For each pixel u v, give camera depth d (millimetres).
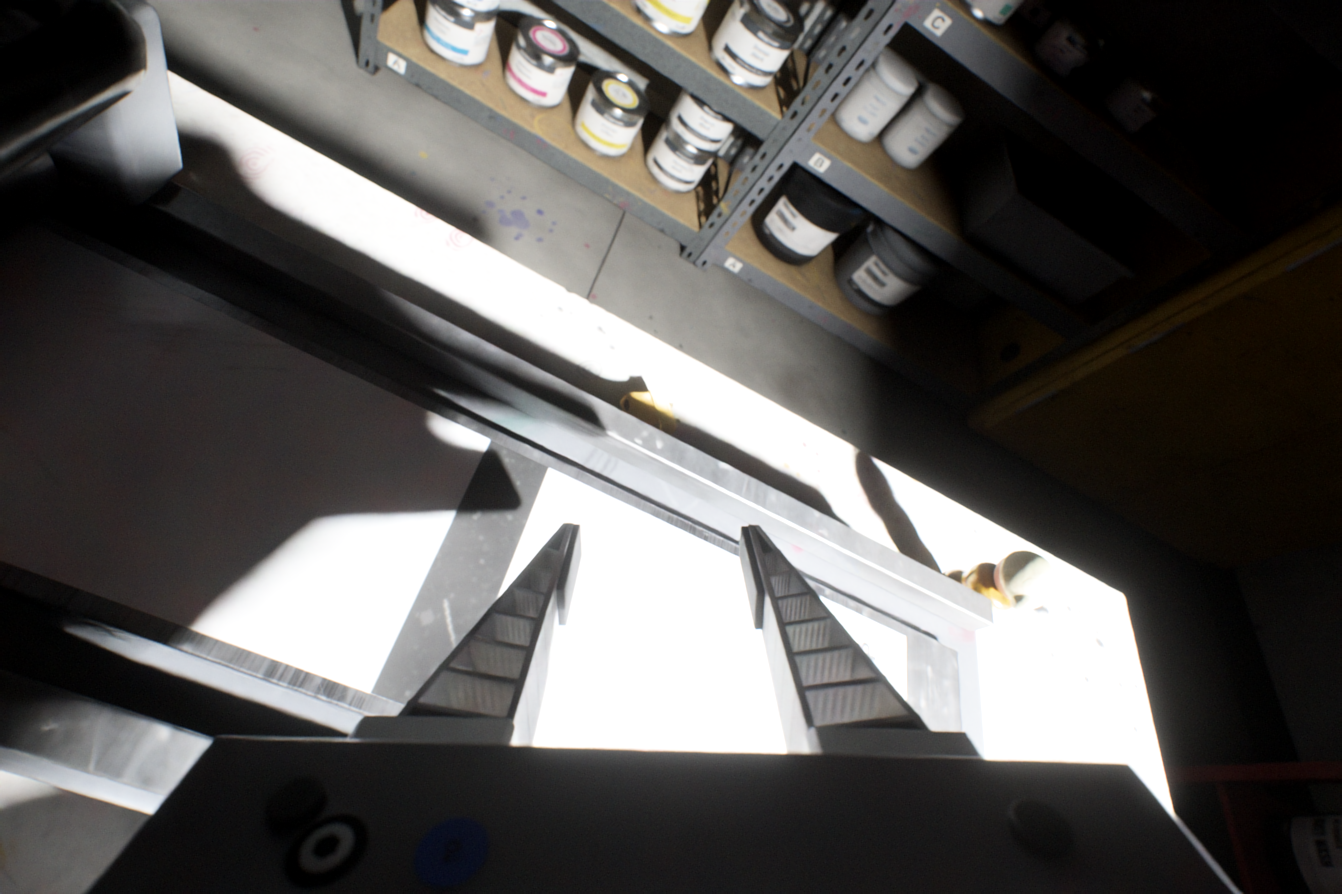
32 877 150
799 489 319
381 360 206
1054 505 2028
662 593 205
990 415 1904
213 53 1390
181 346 175
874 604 251
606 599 195
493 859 68
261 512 164
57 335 163
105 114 154
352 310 199
